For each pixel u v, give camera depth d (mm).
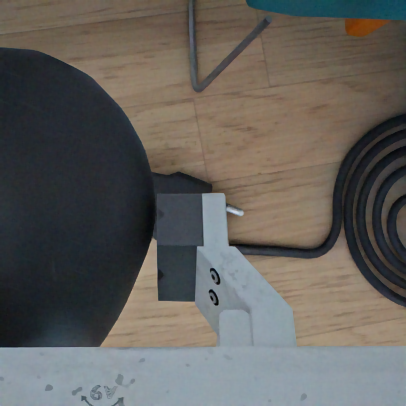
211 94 366
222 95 367
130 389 116
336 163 376
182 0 363
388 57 379
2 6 351
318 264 376
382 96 379
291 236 374
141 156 154
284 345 132
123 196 150
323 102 374
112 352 121
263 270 372
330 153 375
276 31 370
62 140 144
